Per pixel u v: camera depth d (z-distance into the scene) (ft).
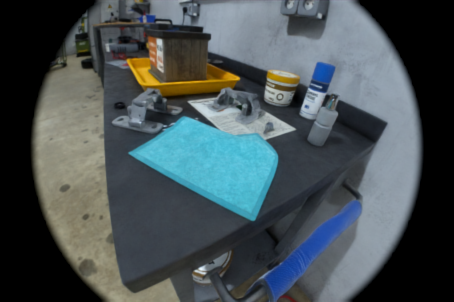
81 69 13.070
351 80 1.450
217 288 0.726
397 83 1.132
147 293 2.385
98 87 9.549
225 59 2.959
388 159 1.327
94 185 3.938
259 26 2.186
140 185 0.744
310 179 0.900
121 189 0.711
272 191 0.804
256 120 1.420
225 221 0.653
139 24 4.418
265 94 1.799
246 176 0.856
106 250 2.806
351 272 1.800
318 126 1.126
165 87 1.543
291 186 0.844
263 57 2.279
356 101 1.461
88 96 8.336
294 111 1.697
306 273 2.491
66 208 3.293
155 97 1.185
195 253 0.556
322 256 2.165
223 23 2.810
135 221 0.604
